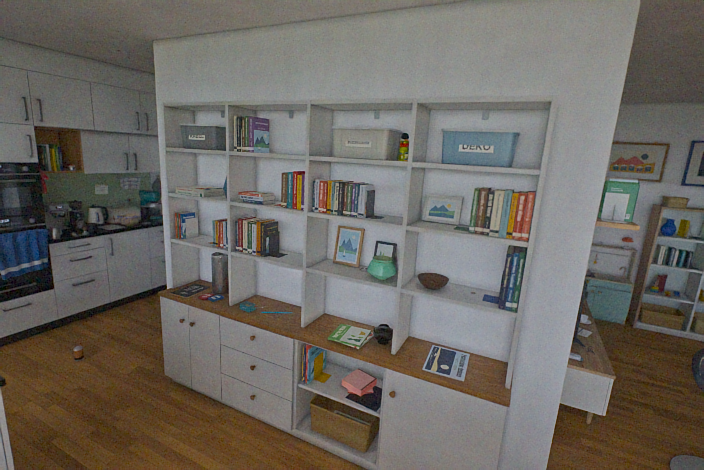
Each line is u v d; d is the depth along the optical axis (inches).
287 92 91.97
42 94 126.34
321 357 93.61
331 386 89.42
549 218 70.63
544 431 77.83
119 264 159.34
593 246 183.56
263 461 86.59
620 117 170.54
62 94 131.58
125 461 84.52
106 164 157.85
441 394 71.68
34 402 101.73
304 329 88.47
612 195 73.85
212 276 106.12
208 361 101.56
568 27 64.29
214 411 102.08
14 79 119.13
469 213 77.16
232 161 92.15
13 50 118.01
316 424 90.61
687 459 93.58
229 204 93.40
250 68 95.74
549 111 64.37
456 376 72.27
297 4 76.68
